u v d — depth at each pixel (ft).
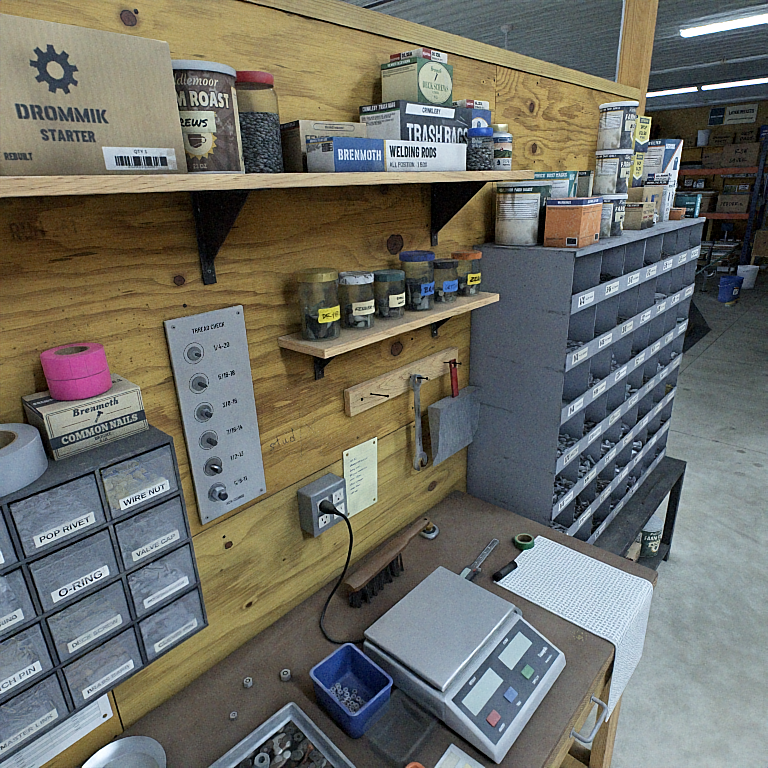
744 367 17.509
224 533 3.524
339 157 2.720
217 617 3.632
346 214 3.729
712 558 8.892
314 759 3.023
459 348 5.180
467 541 4.866
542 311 4.672
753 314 23.950
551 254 4.471
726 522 9.793
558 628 3.893
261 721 3.288
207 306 3.085
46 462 2.266
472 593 3.826
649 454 8.039
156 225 2.771
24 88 1.787
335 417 4.084
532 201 4.621
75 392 2.356
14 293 2.371
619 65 7.229
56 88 1.853
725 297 26.175
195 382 3.081
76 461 2.312
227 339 3.190
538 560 4.578
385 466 4.690
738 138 41.303
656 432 7.754
